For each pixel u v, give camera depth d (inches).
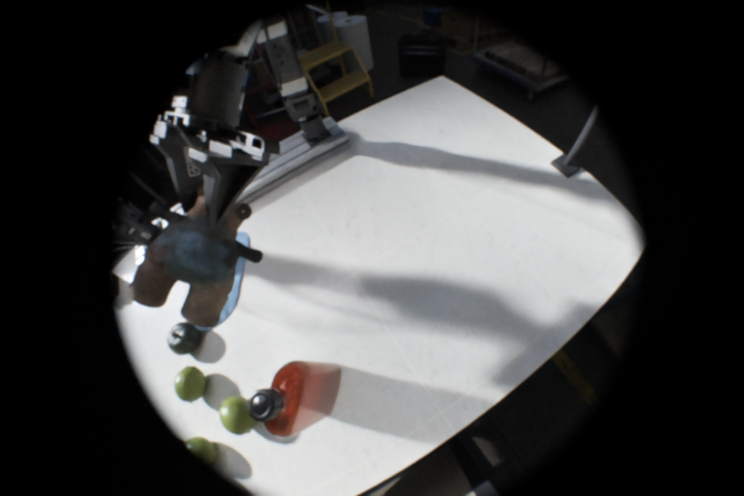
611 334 36.75
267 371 16.97
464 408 14.43
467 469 19.75
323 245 21.01
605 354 39.36
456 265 18.64
